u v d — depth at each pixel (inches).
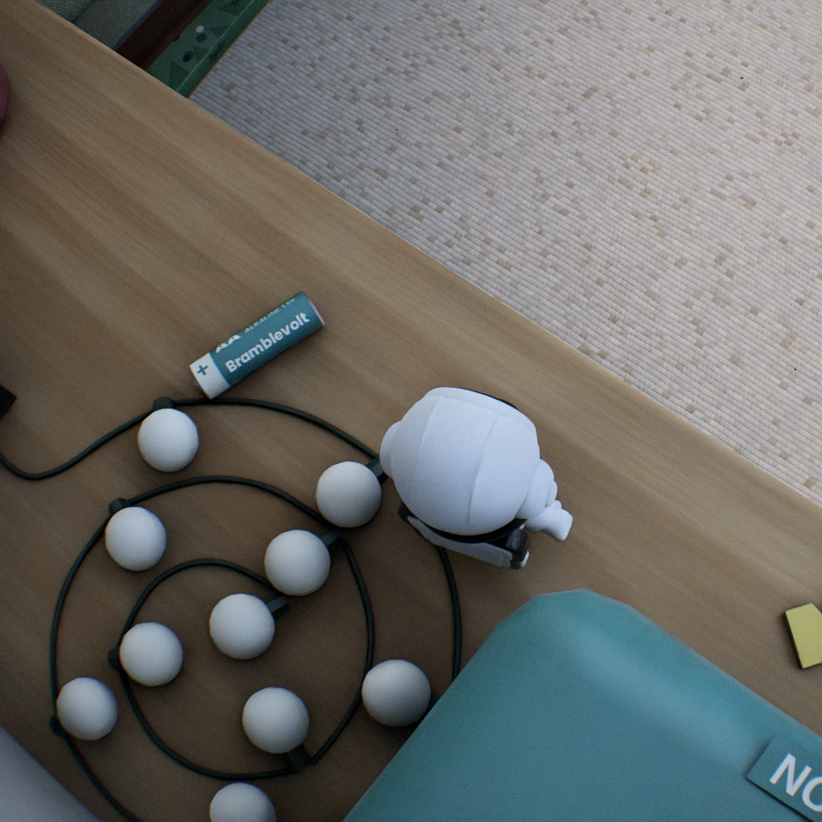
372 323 15.52
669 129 57.53
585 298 54.04
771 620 14.05
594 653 9.23
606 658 9.22
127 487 14.61
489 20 60.08
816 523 14.52
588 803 8.69
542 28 59.88
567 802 8.69
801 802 8.67
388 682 12.93
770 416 51.92
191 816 12.98
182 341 15.41
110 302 15.62
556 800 8.70
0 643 13.72
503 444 11.42
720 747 8.92
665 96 58.28
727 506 14.60
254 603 13.43
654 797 8.71
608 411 15.08
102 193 16.30
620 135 57.38
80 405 15.04
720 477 14.75
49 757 13.16
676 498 14.64
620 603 10.08
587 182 56.35
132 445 14.83
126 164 16.48
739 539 14.44
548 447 14.89
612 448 14.89
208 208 16.19
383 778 9.23
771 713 9.36
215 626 13.18
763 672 13.80
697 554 14.37
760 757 8.81
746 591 14.19
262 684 13.67
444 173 56.52
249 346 14.79
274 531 14.43
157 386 15.15
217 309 15.59
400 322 15.53
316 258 15.88
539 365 15.31
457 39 59.61
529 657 9.24
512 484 11.47
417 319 15.55
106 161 16.51
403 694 12.89
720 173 56.60
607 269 54.60
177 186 16.33
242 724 13.47
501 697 9.11
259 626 13.27
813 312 53.84
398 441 11.63
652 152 57.02
